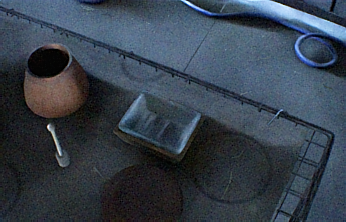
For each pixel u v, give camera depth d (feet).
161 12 7.104
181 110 2.527
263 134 2.624
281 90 6.194
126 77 2.865
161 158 2.521
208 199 2.376
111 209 1.961
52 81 2.510
